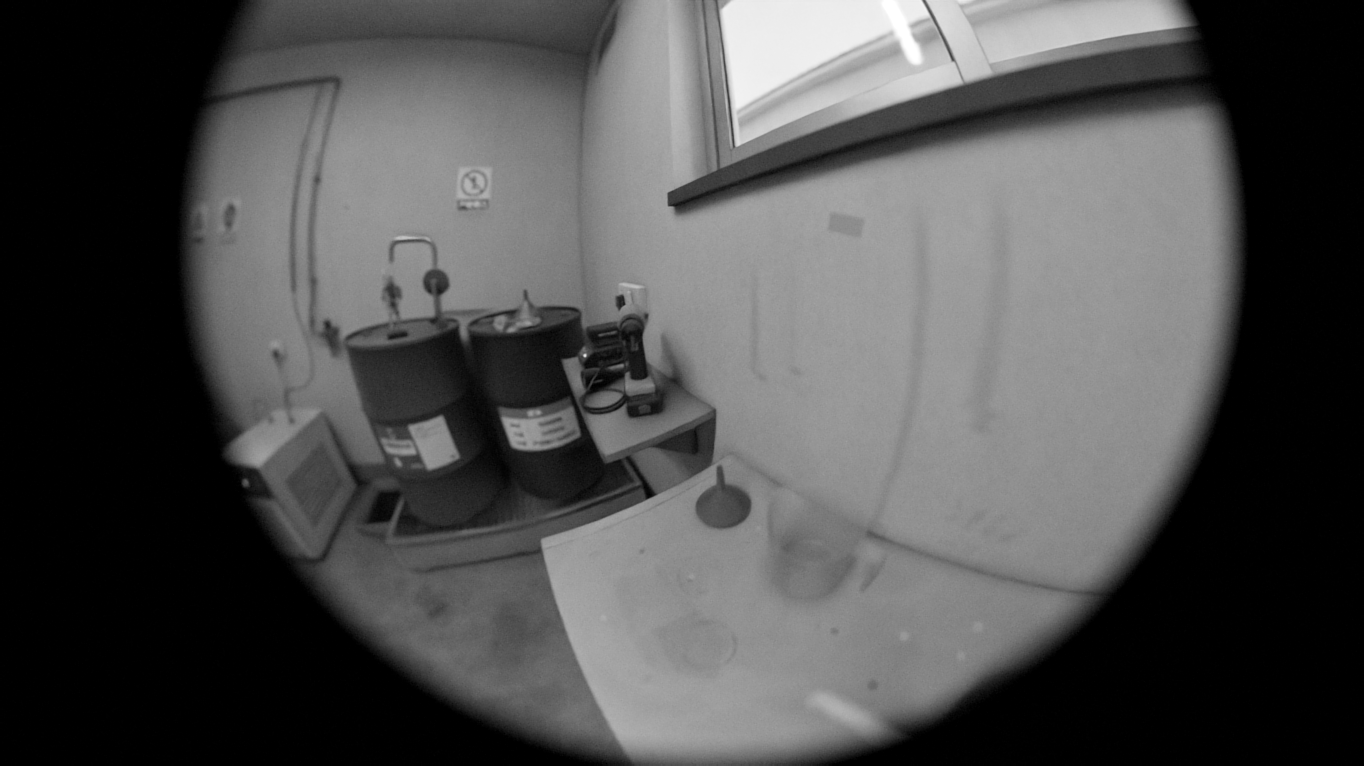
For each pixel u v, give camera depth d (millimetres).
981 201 172
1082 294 92
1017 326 142
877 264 264
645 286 771
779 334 381
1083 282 92
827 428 308
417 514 363
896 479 215
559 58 1498
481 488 616
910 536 174
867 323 273
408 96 854
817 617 110
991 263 166
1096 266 82
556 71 1493
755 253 416
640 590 164
